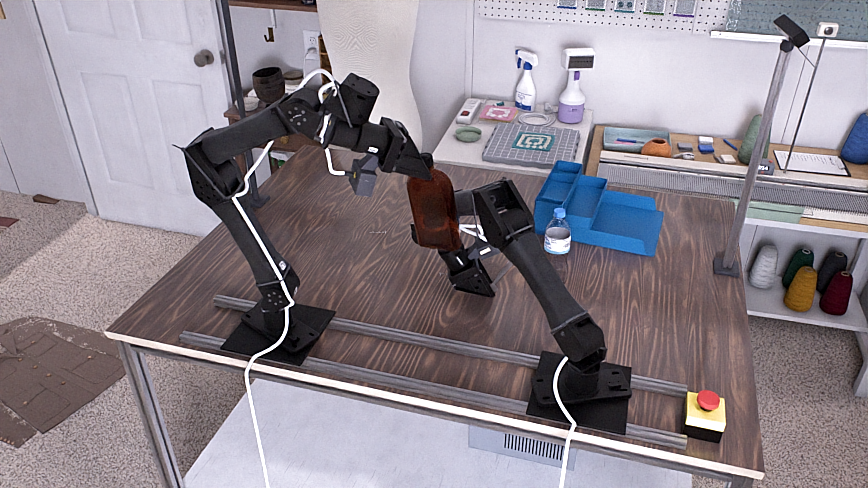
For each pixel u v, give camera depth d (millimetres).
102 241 3433
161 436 1788
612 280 1757
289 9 2656
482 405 1393
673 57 2586
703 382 1457
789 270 2783
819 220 2173
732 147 2600
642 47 2595
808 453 2350
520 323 1615
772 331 2879
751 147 2449
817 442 2394
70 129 3361
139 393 1709
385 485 1965
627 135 2682
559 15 2589
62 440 2389
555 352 1533
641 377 1439
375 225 1972
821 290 2776
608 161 2403
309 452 2062
